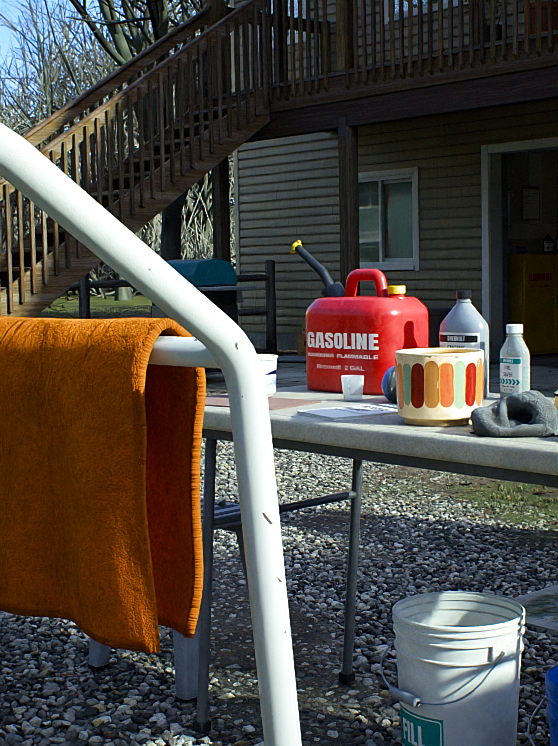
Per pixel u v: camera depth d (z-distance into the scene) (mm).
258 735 2698
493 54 10059
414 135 13234
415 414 2159
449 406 2138
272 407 2474
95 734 2727
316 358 2793
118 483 700
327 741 2644
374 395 2693
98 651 3139
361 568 4169
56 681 3090
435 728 2401
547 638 3357
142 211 11390
